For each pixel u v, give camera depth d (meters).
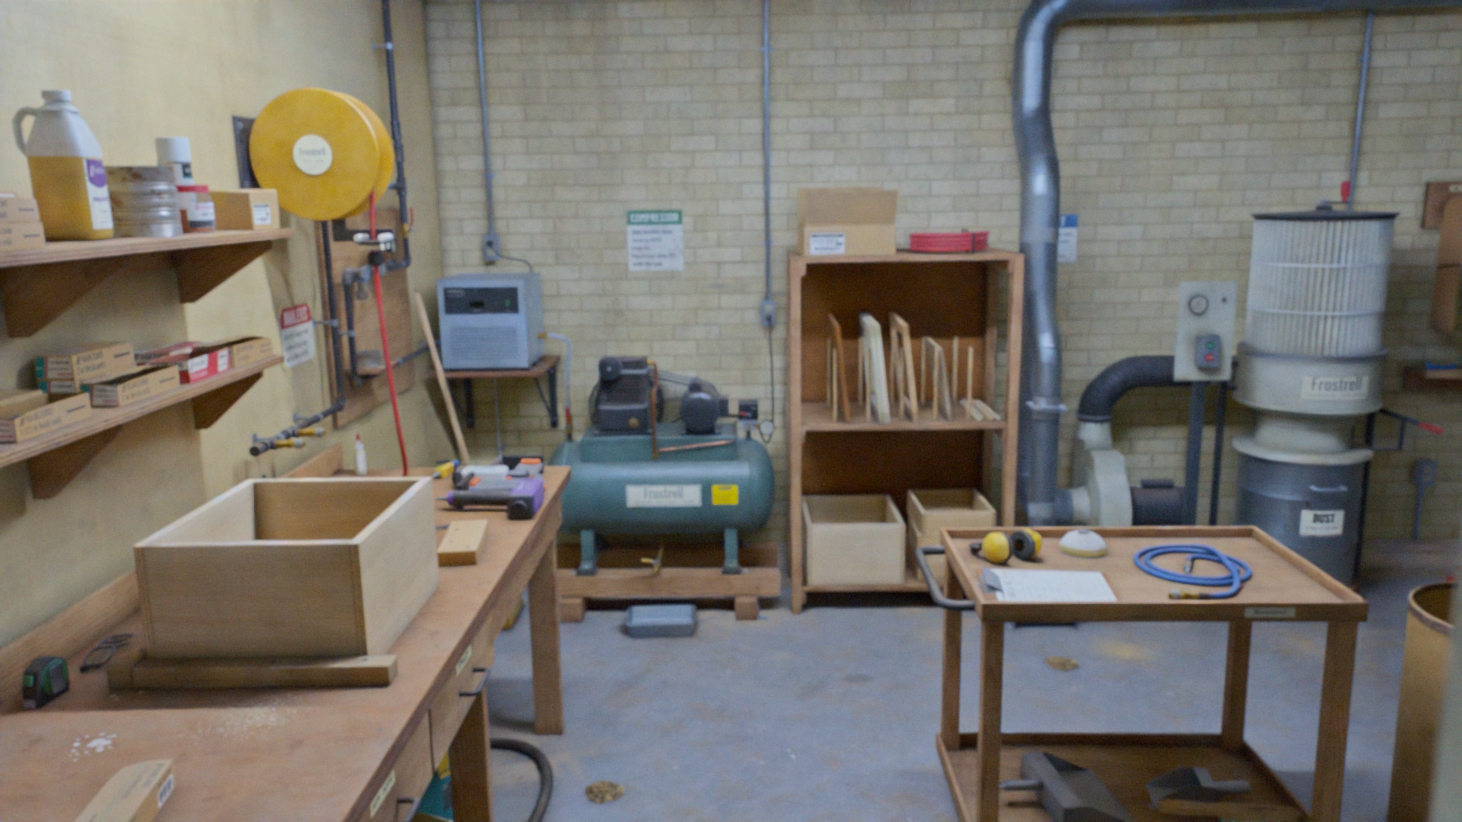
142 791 1.549
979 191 4.694
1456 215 4.562
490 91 4.650
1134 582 2.705
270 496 2.392
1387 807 3.119
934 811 3.106
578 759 3.415
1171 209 4.695
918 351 4.800
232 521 2.293
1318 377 4.182
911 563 4.723
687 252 4.770
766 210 4.708
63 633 2.089
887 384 4.832
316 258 3.414
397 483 2.381
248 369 2.469
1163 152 4.648
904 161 4.675
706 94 4.635
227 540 2.271
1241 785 2.840
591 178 4.714
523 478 3.210
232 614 1.986
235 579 1.972
